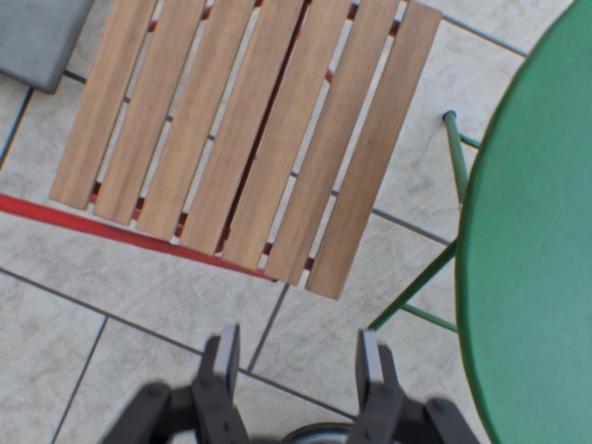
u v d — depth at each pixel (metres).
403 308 0.985
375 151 0.650
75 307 1.104
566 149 0.411
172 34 0.632
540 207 0.413
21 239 1.092
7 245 1.092
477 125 1.118
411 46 0.644
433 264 0.857
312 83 0.642
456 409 0.200
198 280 1.112
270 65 0.639
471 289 0.414
